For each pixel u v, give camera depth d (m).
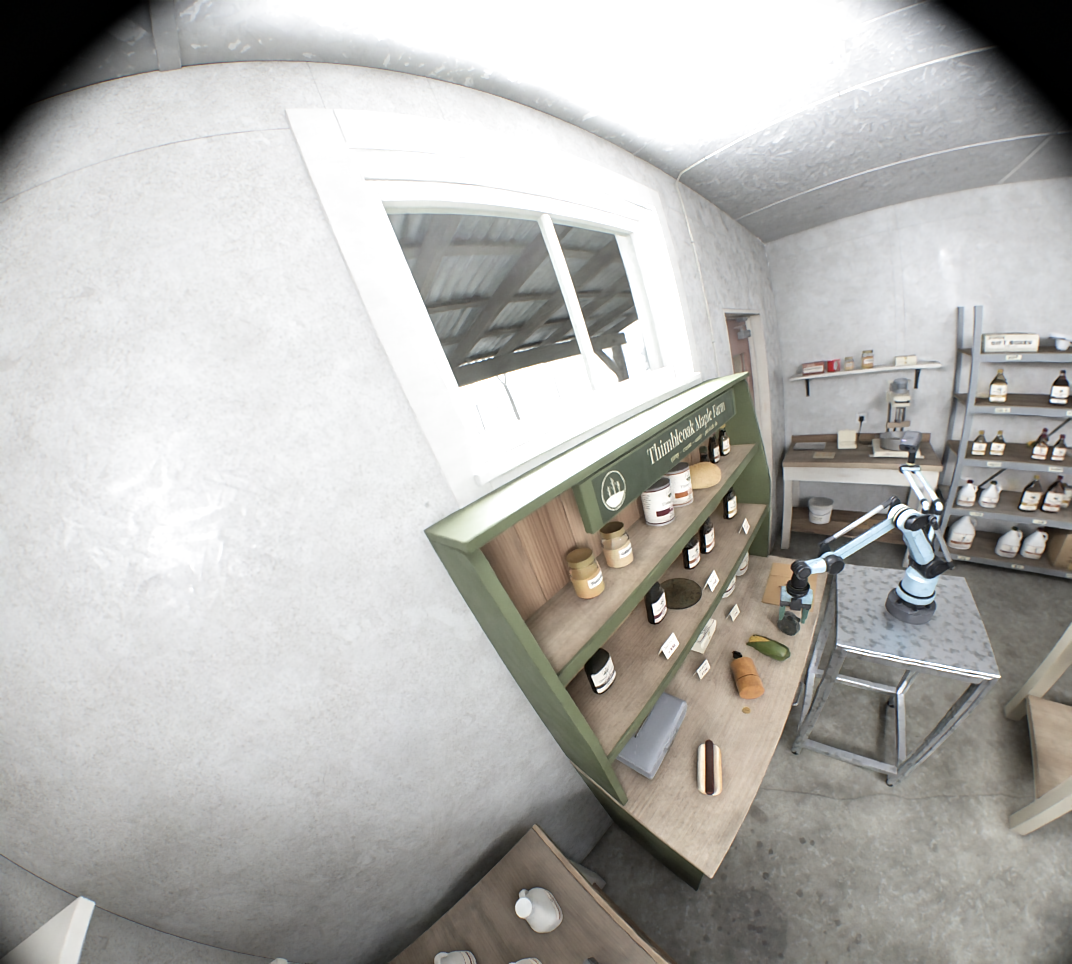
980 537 1.378
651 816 0.640
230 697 0.324
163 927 0.220
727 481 0.844
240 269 0.245
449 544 0.395
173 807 0.266
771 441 1.963
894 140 0.411
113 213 0.125
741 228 1.249
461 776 0.614
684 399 0.750
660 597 0.805
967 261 0.782
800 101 0.360
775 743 0.662
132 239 0.153
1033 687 0.605
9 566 0.136
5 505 0.128
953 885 0.461
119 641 0.230
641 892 0.974
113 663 0.225
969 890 0.412
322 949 0.419
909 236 0.946
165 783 0.262
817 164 0.650
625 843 1.170
